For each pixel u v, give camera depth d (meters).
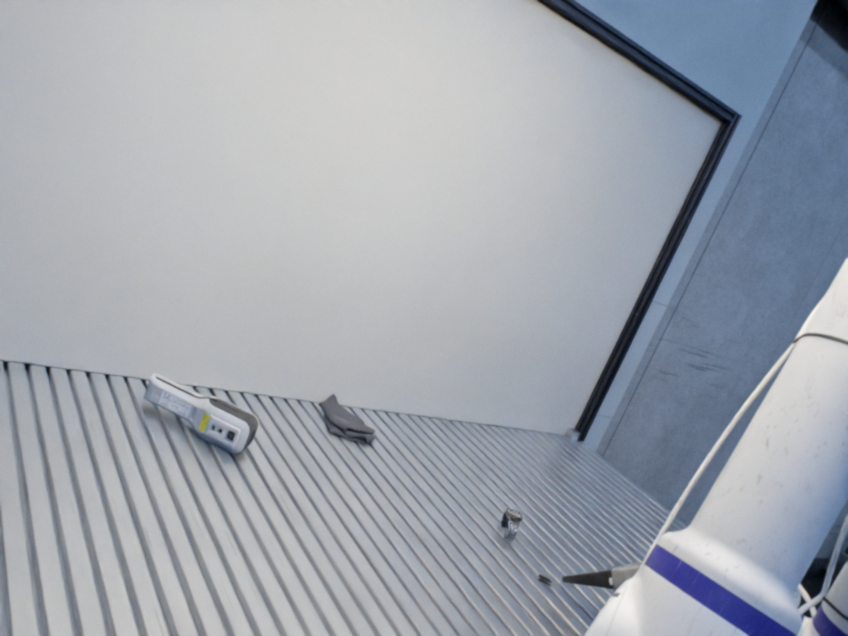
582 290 1.958
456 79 1.512
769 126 2.494
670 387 2.790
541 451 1.943
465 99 1.542
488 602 1.163
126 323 1.354
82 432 1.156
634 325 2.082
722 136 1.974
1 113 1.125
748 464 0.766
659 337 2.637
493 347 1.869
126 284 1.326
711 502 0.779
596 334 2.058
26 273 1.232
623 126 1.804
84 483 1.035
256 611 0.929
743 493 0.753
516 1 1.513
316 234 1.485
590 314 2.012
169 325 1.399
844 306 0.784
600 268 1.961
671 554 0.754
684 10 1.963
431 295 1.699
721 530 0.748
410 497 1.394
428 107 1.504
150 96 1.225
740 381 3.021
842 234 2.980
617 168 1.849
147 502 1.052
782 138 2.553
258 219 1.408
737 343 2.902
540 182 1.736
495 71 1.553
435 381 1.811
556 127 1.697
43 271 1.245
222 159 1.328
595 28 1.606
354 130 1.439
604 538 1.578
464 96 1.538
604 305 2.028
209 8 1.219
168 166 1.284
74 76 1.156
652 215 1.985
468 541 1.322
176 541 0.996
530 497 1.628
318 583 1.034
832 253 2.997
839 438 0.738
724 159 2.274
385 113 1.459
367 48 1.387
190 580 0.935
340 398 1.679
